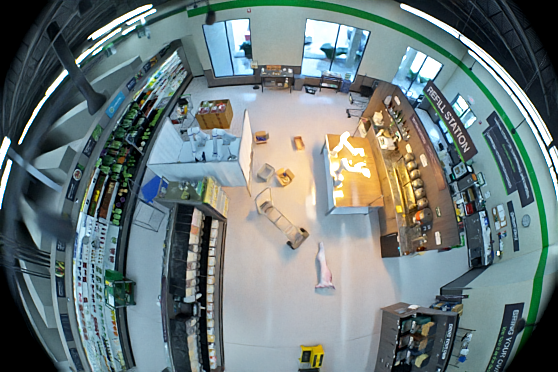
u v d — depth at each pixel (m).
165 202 2.561
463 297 1.892
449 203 2.154
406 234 2.918
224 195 3.554
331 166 3.650
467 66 2.942
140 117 4.297
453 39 2.558
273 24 3.945
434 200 2.584
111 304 1.842
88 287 1.749
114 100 2.868
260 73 5.781
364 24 3.558
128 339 1.902
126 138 3.375
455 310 1.765
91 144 2.359
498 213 2.387
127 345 1.729
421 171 3.036
